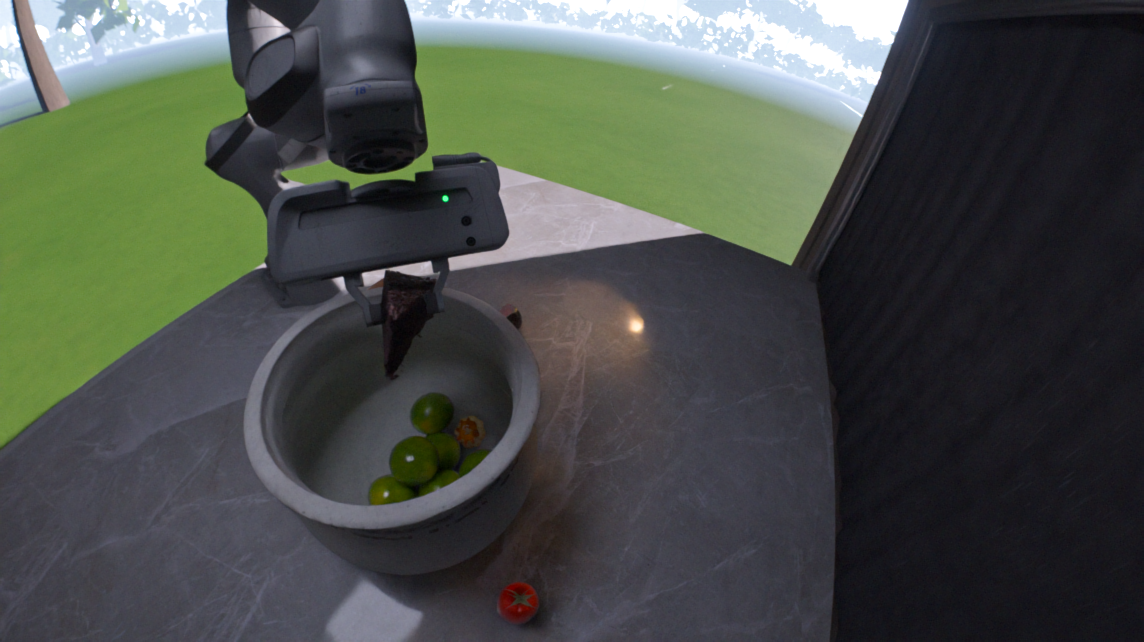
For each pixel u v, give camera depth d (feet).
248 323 2.288
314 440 1.497
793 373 2.589
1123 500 0.447
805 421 2.262
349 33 0.872
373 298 1.510
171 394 1.768
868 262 2.609
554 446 1.978
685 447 2.054
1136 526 0.382
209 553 1.242
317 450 1.491
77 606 0.854
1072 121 0.863
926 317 1.713
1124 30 0.571
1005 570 0.710
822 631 1.308
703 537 1.665
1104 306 0.669
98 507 1.193
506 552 1.535
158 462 1.464
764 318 3.044
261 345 2.172
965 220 1.531
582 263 3.303
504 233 1.100
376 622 1.226
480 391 1.866
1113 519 0.451
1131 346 0.554
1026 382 0.934
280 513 1.467
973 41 1.612
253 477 1.558
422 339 1.744
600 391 2.295
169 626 0.970
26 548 0.898
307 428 1.469
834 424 2.596
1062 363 0.781
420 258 1.023
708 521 1.730
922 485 1.249
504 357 1.458
